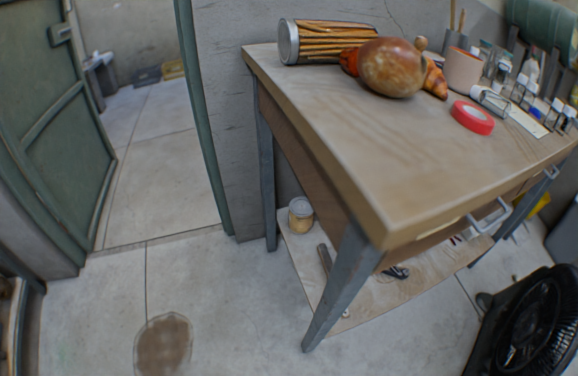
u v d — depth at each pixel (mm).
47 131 802
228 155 783
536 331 383
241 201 951
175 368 730
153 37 2669
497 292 868
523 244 1042
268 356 790
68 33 836
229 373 737
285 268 1057
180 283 993
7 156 525
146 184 1444
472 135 244
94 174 1282
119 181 1472
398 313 882
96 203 1260
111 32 2348
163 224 1222
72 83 1011
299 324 879
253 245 1141
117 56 2634
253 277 1026
